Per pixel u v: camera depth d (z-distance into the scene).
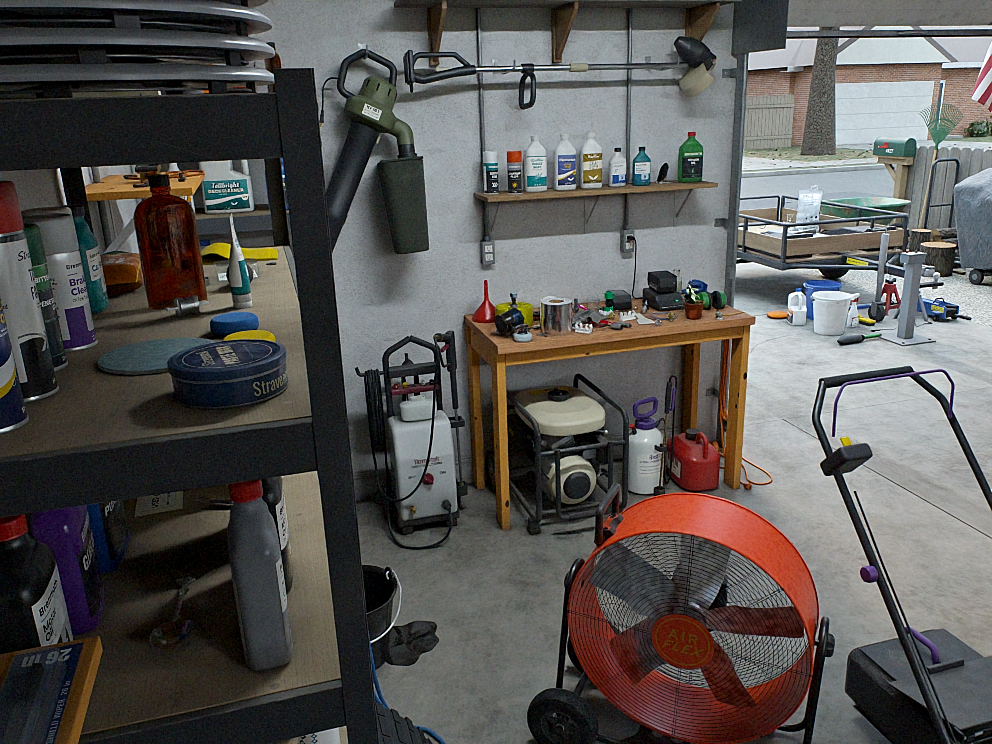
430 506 3.563
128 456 0.793
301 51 3.282
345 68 3.260
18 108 0.683
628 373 4.156
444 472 3.535
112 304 1.382
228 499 1.369
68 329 1.102
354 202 3.515
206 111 0.725
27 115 0.687
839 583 3.127
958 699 2.085
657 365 4.192
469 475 4.047
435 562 3.361
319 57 3.308
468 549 3.451
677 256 4.042
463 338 3.842
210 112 0.726
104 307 1.335
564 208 3.799
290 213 0.769
